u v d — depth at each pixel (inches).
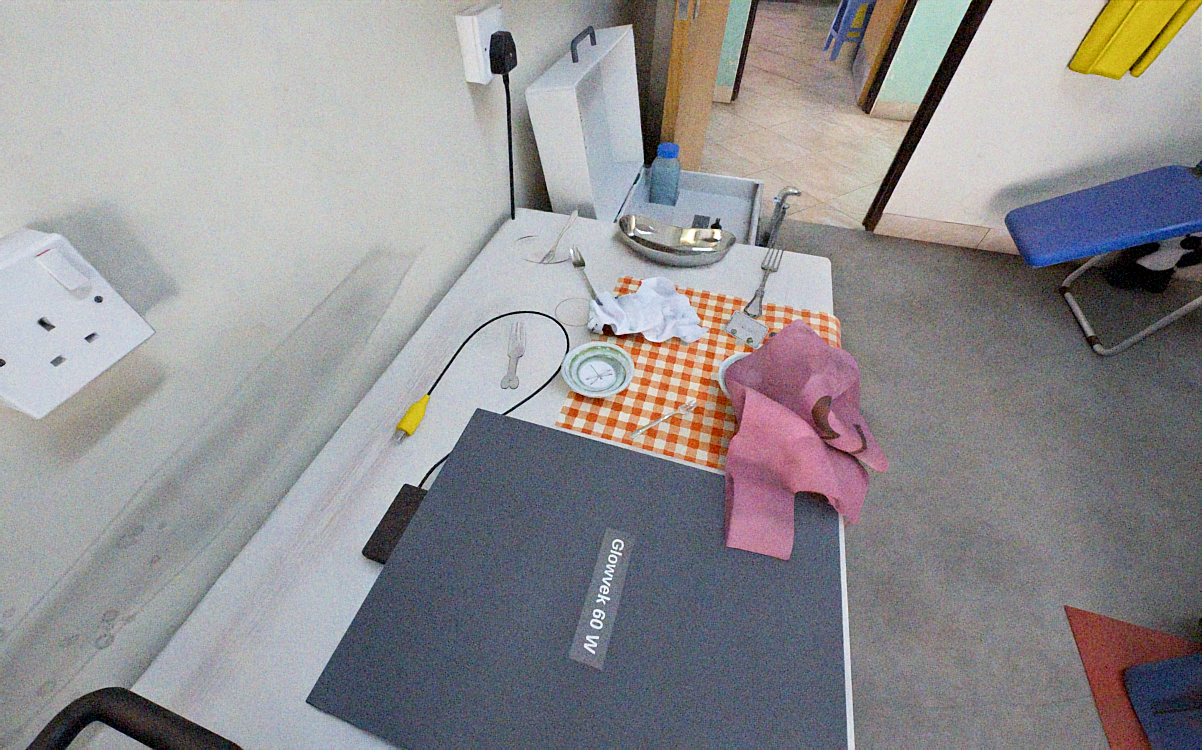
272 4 16.10
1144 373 61.21
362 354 24.63
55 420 13.01
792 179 97.29
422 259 27.84
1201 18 54.74
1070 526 47.74
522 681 15.15
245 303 17.65
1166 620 41.93
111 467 14.59
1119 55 56.46
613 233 33.76
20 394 11.18
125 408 14.59
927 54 107.04
